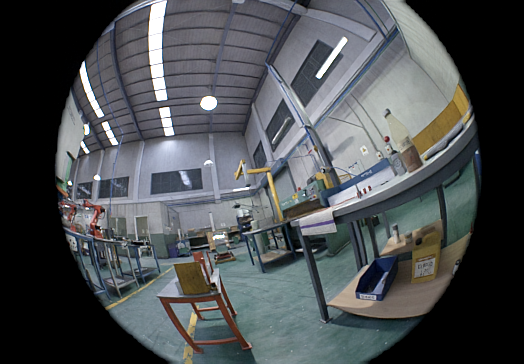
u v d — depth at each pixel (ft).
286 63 18.752
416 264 0.762
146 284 3.402
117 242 2.727
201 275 1.705
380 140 8.713
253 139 35.879
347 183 3.118
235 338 1.088
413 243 1.685
